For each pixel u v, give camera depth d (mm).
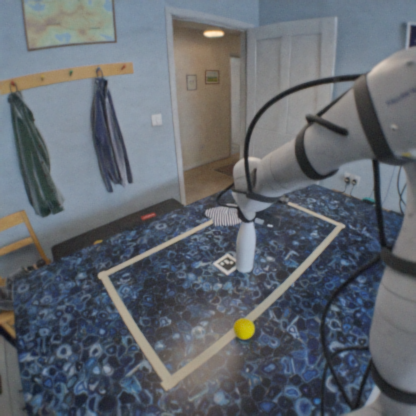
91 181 1470
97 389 471
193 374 527
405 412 154
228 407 445
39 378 468
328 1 1291
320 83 200
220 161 4337
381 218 197
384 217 1138
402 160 150
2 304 912
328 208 1257
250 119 2199
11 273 1146
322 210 1241
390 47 1134
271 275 841
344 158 194
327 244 977
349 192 1834
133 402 451
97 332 632
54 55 1004
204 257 951
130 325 663
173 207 1751
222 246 1010
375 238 982
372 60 1273
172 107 1650
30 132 1009
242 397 465
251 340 612
